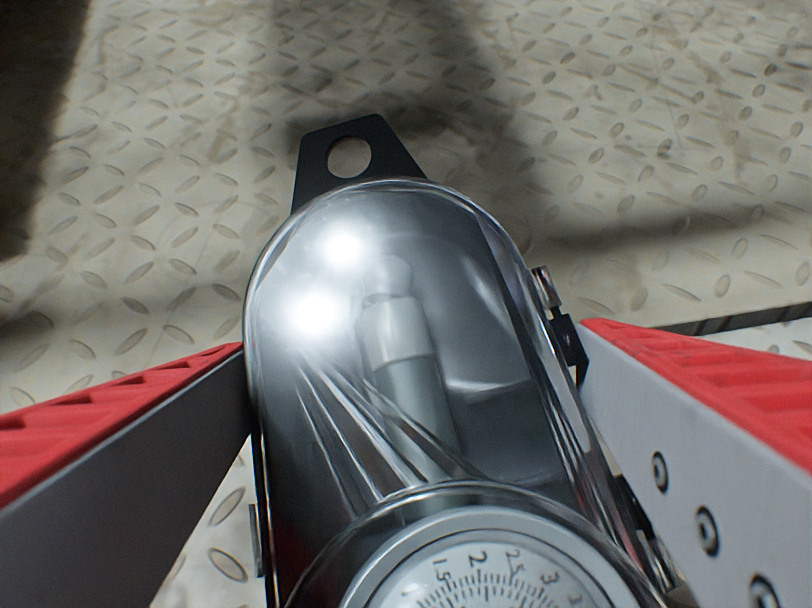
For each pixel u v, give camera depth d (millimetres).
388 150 114
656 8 633
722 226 432
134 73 565
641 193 454
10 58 584
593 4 640
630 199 450
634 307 387
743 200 448
